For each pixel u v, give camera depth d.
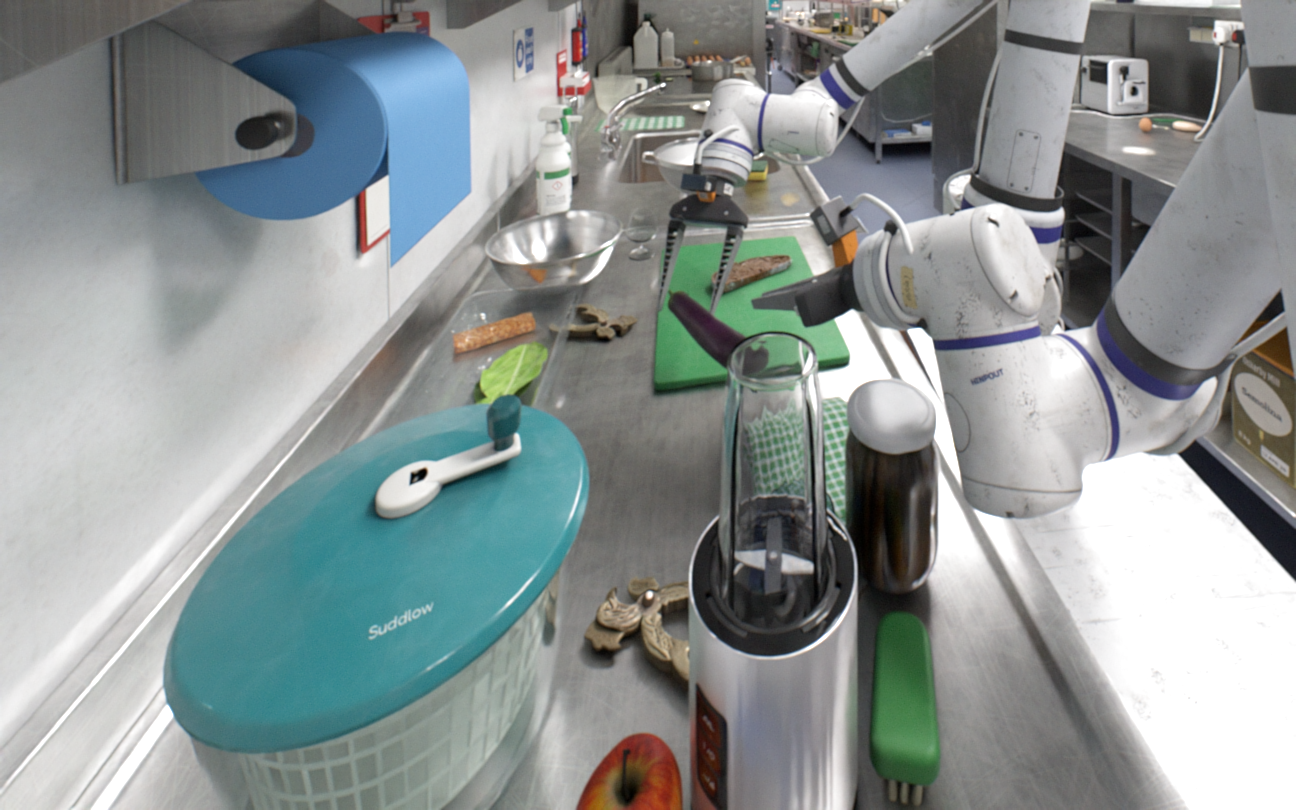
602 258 1.105
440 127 0.650
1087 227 2.935
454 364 0.904
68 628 0.435
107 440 0.465
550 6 1.924
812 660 0.367
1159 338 0.468
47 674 0.420
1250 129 0.390
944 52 3.394
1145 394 0.493
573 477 0.494
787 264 1.182
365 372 0.783
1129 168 1.851
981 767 0.436
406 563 0.406
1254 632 0.609
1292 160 0.224
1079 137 2.222
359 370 0.773
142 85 0.477
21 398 0.405
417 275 0.994
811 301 0.628
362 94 0.531
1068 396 0.492
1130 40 2.961
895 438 0.543
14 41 0.322
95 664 0.437
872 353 0.928
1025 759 0.440
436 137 0.640
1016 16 0.921
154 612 0.475
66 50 0.326
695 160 0.978
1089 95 2.712
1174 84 2.704
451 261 1.080
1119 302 0.505
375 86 0.538
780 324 0.988
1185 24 2.641
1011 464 0.464
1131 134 2.265
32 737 0.394
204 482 0.557
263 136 0.479
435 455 0.497
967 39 3.113
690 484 0.684
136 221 0.490
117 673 0.443
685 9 4.196
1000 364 0.494
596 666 0.501
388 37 0.657
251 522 0.454
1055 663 0.496
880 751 0.414
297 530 0.432
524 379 0.835
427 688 0.355
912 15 1.078
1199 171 0.431
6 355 0.397
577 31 2.305
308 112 0.522
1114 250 1.949
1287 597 0.644
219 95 0.488
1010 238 0.541
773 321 0.997
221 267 0.579
